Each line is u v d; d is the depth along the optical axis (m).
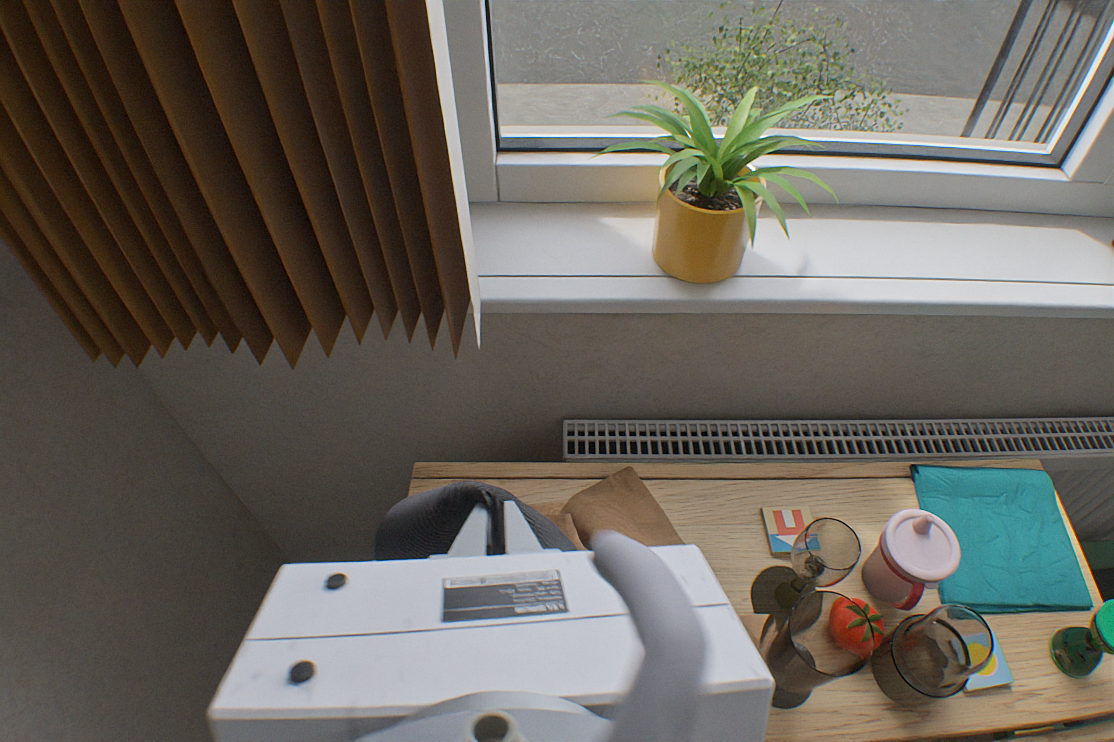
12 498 0.624
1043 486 0.754
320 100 0.440
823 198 0.787
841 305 0.694
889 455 0.849
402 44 0.395
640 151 0.769
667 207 0.655
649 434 0.871
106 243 0.531
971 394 0.890
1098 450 0.847
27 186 0.462
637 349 0.816
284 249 0.514
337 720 0.129
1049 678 0.624
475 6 0.610
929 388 0.879
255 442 0.997
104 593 0.769
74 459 0.725
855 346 0.809
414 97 0.431
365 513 1.190
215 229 0.521
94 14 0.357
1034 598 0.675
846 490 0.773
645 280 0.709
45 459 0.676
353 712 0.130
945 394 0.890
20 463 0.638
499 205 0.794
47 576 0.670
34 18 0.370
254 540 1.206
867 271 0.719
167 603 0.910
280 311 0.580
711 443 0.862
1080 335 0.787
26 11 0.387
